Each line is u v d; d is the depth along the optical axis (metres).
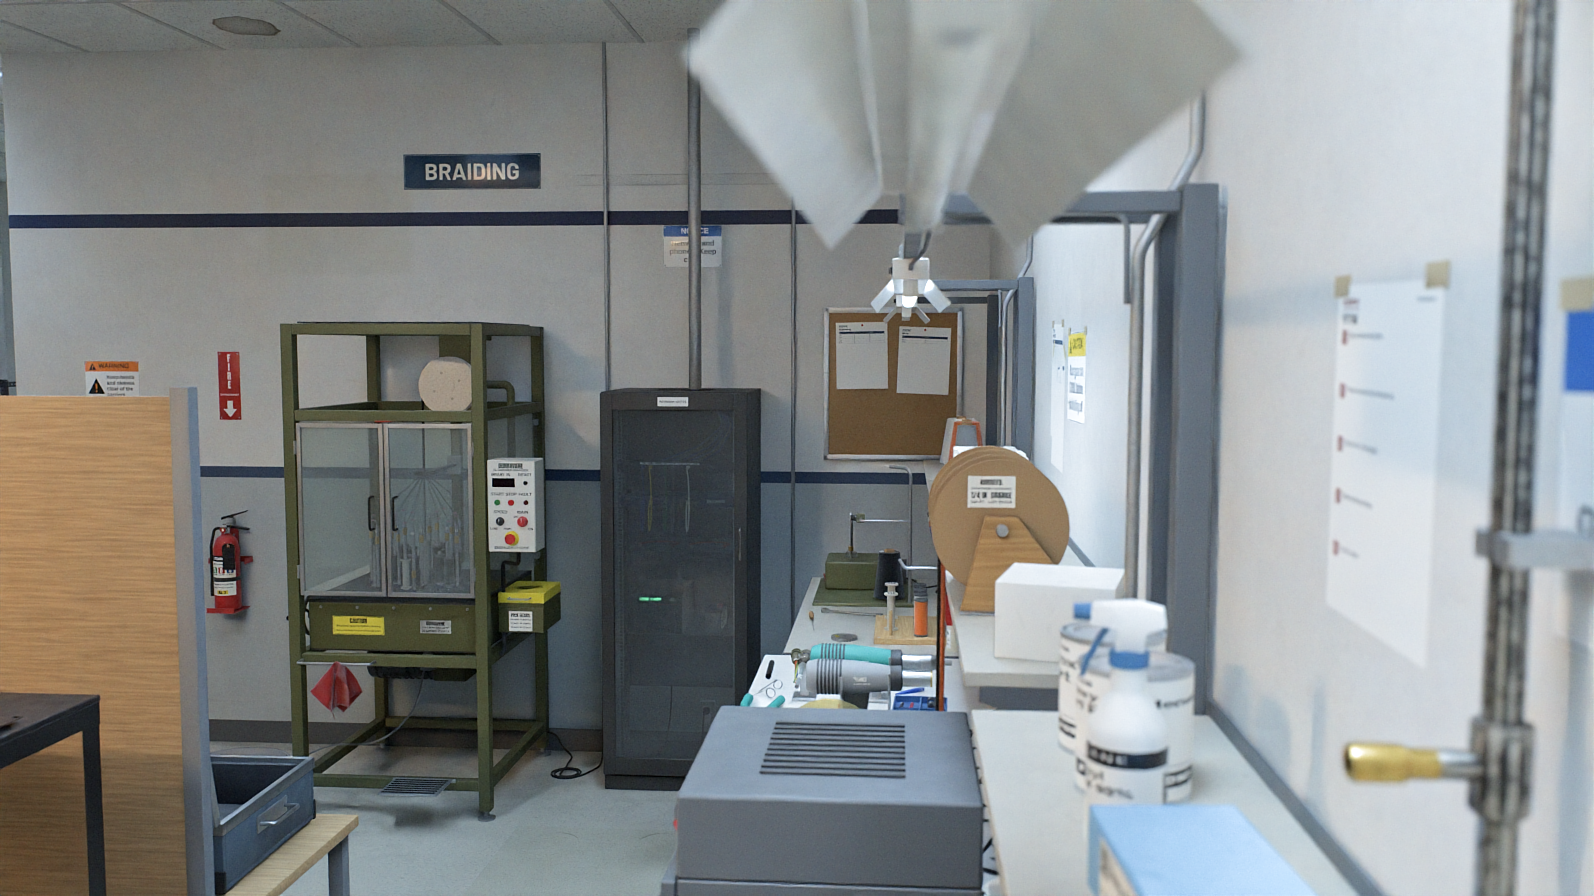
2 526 2.603
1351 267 1.042
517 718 5.632
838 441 5.412
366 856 4.460
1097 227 2.397
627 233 5.427
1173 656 1.250
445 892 4.169
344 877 3.325
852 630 3.970
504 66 5.413
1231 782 1.251
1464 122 0.834
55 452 2.582
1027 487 2.034
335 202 5.516
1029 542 2.020
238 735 5.737
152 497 2.573
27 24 5.080
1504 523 0.675
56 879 2.654
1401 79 0.940
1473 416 0.818
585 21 5.016
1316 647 1.121
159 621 2.593
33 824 2.649
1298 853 1.077
